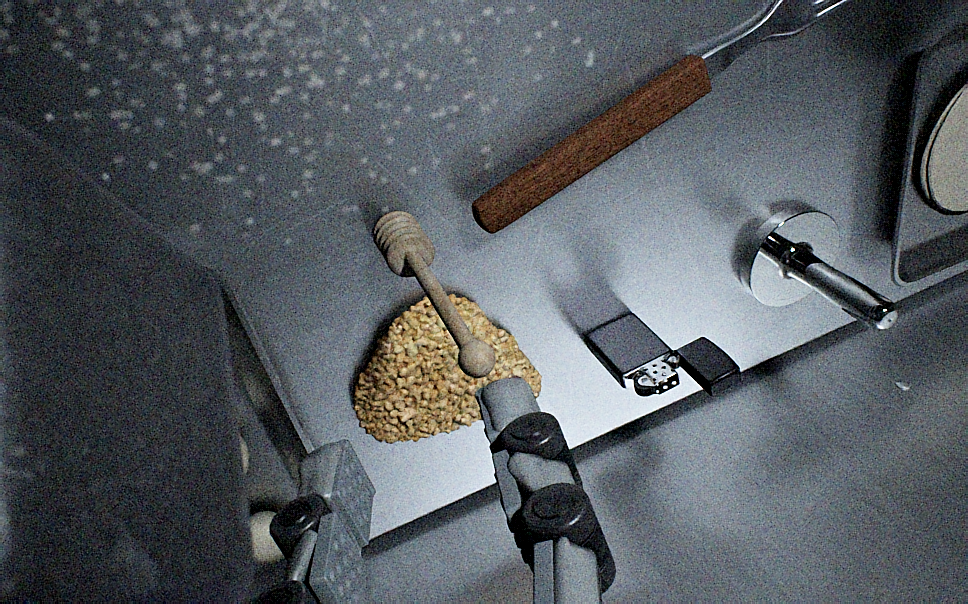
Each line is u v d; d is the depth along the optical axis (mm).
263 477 373
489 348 249
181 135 287
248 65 284
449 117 320
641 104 333
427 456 408
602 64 333
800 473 407
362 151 314
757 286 419
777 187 401
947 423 411
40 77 263
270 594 147
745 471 416
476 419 398
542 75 326
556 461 160
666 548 389
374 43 295
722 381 355
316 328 347
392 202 330
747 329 446
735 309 435
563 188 338
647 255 393
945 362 446
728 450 430
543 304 385
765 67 363
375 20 291
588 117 343
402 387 370
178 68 276
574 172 335
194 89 281
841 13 363
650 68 342
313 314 343
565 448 164
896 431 415
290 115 298
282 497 383
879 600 344
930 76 396
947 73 399
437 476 418
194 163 294
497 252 361
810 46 366
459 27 304
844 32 368
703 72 338
